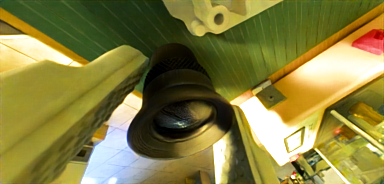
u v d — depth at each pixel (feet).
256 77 0.438
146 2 0.217
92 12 0.201
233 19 0.257
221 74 0.374
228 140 0.191
